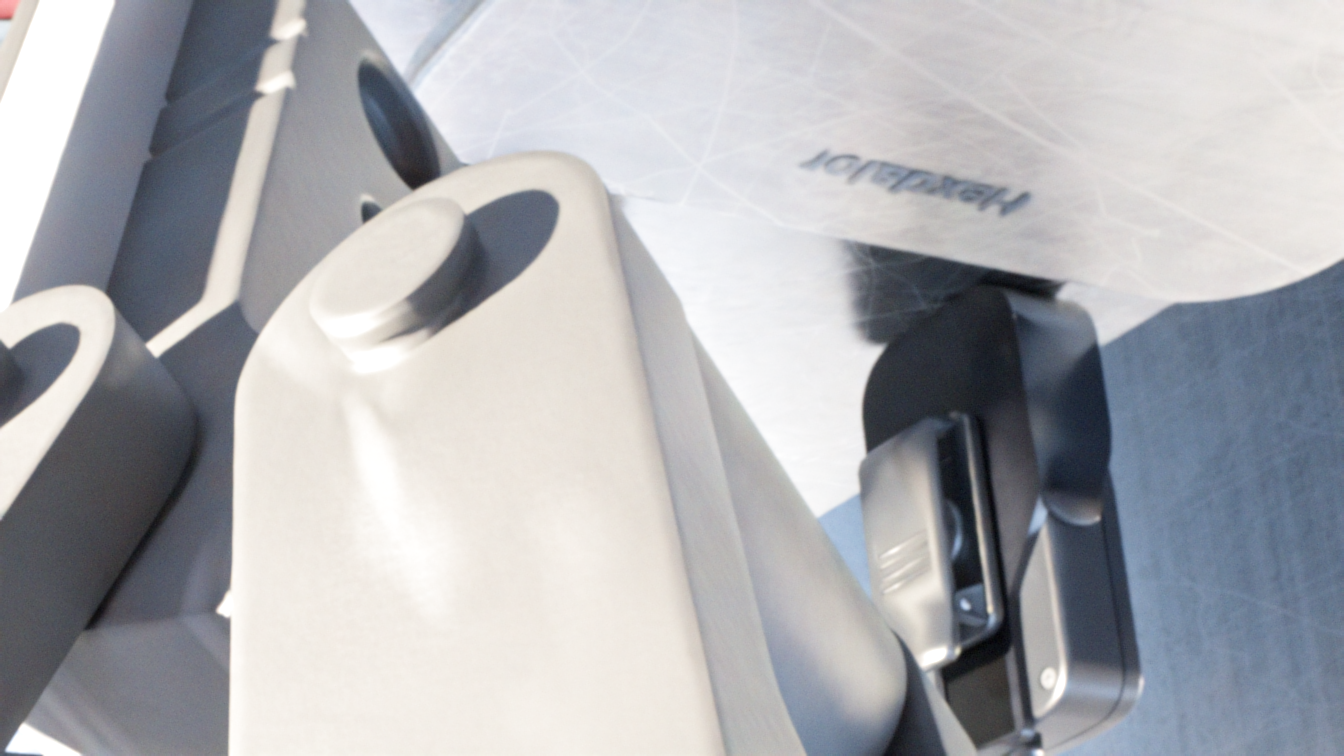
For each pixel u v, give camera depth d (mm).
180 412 83
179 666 80
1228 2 345
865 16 344
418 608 60
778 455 534
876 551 463
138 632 79
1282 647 747
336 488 66
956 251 411
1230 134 379
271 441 70
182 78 107
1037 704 442
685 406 64
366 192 103
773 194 390
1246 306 771
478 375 66
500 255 69
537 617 57
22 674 78
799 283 459
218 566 78
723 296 463
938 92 364
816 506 563
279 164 97
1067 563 443
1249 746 756
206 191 97
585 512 59
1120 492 814
